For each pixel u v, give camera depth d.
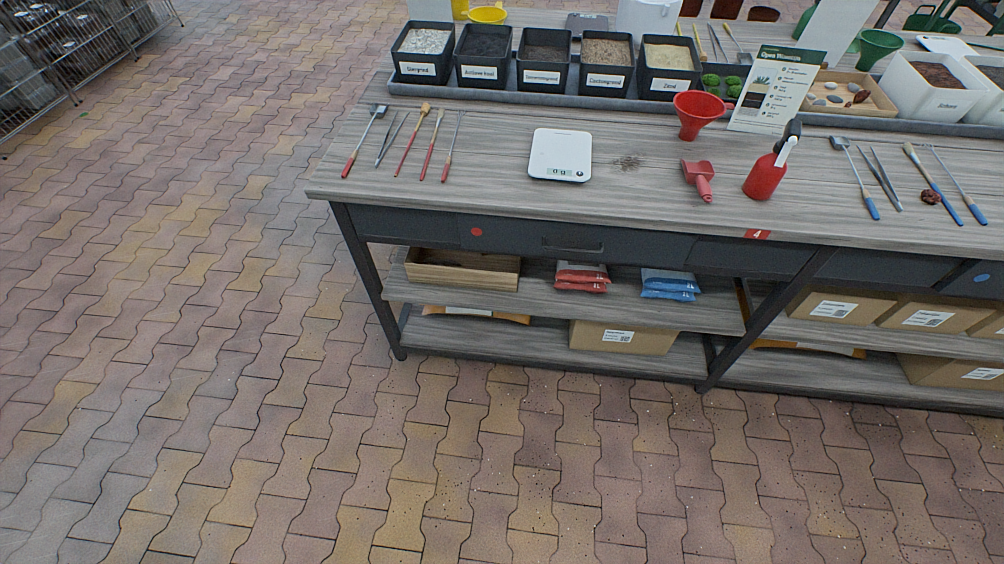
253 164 2.523
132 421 1.593
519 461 1.521
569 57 1.190
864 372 1.580
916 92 1.155
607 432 1.587
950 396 1.526
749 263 1.085
